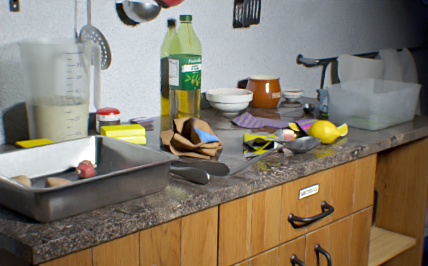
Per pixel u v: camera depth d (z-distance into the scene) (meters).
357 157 1.670
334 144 1.689
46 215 1.106
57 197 1.109
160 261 1.249
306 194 1.560
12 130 1.645
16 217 1.143
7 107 1.625
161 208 1.206
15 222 1.120
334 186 1.646
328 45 2.561
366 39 2.751
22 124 1.662
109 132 1.600
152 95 1.956
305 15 2.424
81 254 1.111
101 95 1.823
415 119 2.012
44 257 1.039
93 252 1.129
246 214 1.412
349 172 1.686
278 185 1.477
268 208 1.465
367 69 2.547
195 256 1.318
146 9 1.761
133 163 1.376
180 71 1.890
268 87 2.109
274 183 1.438
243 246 1.424
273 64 2.339
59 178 1.254
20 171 1.318
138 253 1.205
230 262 1.401
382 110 2.098
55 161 1.374
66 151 1.391
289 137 1.700
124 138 1.622
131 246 1.190
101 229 1.112
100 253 1.141
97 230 1.106
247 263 1.444
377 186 2.183
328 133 1.659
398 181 2.129
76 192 1.136
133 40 1.871
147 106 1.950
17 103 1.642
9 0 1.581
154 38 1.925
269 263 1.503
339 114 2.017
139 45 1.889
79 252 1.107
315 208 1.601
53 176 1.365
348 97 2.109
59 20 1.688
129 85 1.888
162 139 1.598
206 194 1.288
